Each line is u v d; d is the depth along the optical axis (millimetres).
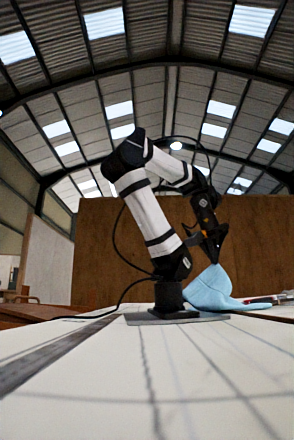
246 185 16206
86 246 3168
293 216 3227
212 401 81
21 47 6483
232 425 64
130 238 3193
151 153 504
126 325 338
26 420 67
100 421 68
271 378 98
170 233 467
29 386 93
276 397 80
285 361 120
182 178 572
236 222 3227
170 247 451
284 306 489
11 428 63
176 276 427
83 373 116
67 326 301
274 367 113
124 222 3287
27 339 193
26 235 4018
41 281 4448
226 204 3341
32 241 4174
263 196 3370
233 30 6979
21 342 179
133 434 61
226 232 632
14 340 183
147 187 472
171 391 93
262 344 168
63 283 5663
